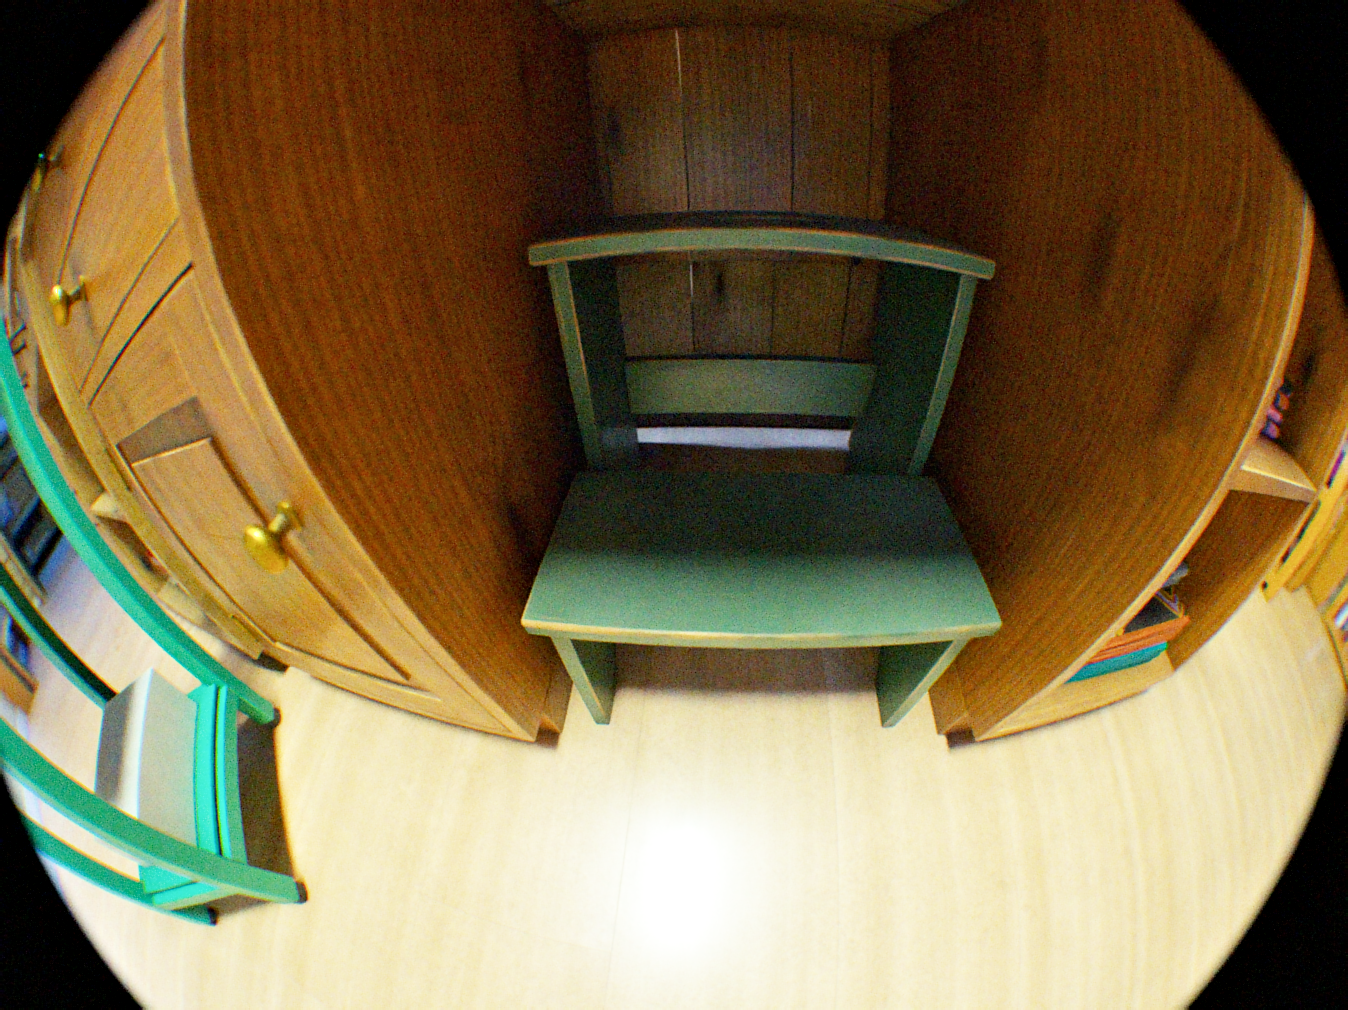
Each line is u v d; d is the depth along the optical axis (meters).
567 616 0.320
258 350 0.109
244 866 0.194
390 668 0.311
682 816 0.389
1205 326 0.080
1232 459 0.075
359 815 0.364
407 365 0.211
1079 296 0.192
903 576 0.318
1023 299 0.265
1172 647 0.281
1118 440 0.176
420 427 0.229
